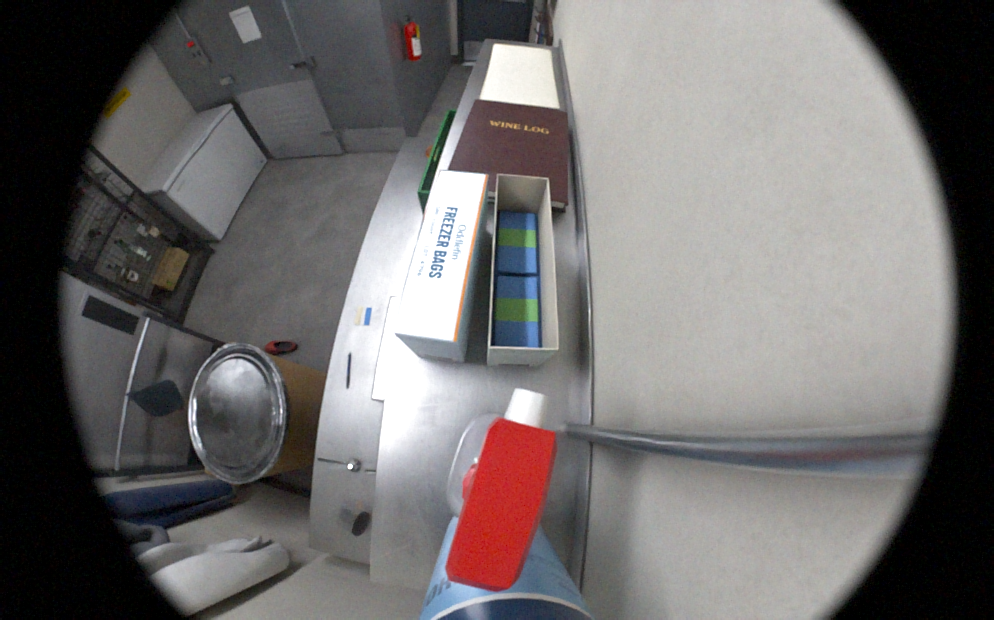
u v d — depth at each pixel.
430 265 0.303
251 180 2.237
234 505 0.882
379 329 1.017
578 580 0.263
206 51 1.168
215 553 0.391
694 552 0.125
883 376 0.053
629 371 0.269
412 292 0.291
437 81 2.931
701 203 0.174
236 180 2.032
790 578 0.061
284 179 2.350
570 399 0.384
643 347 0.248
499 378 0.388
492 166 0.475
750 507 0.099
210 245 2.009
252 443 0.778
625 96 0.300
